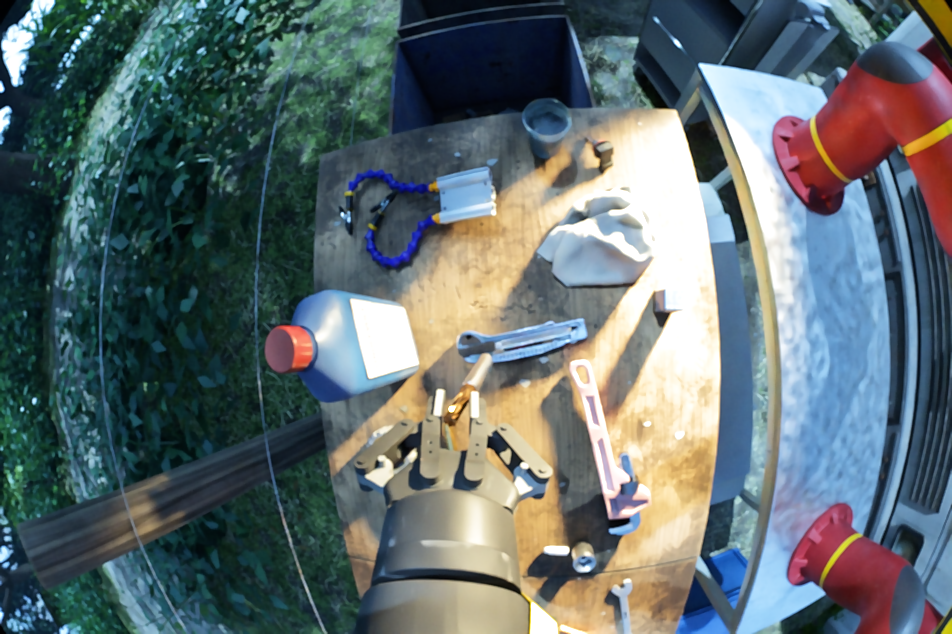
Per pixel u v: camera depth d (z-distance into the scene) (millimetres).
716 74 395
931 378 333
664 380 397
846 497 325
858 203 335
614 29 1211
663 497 391
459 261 447
